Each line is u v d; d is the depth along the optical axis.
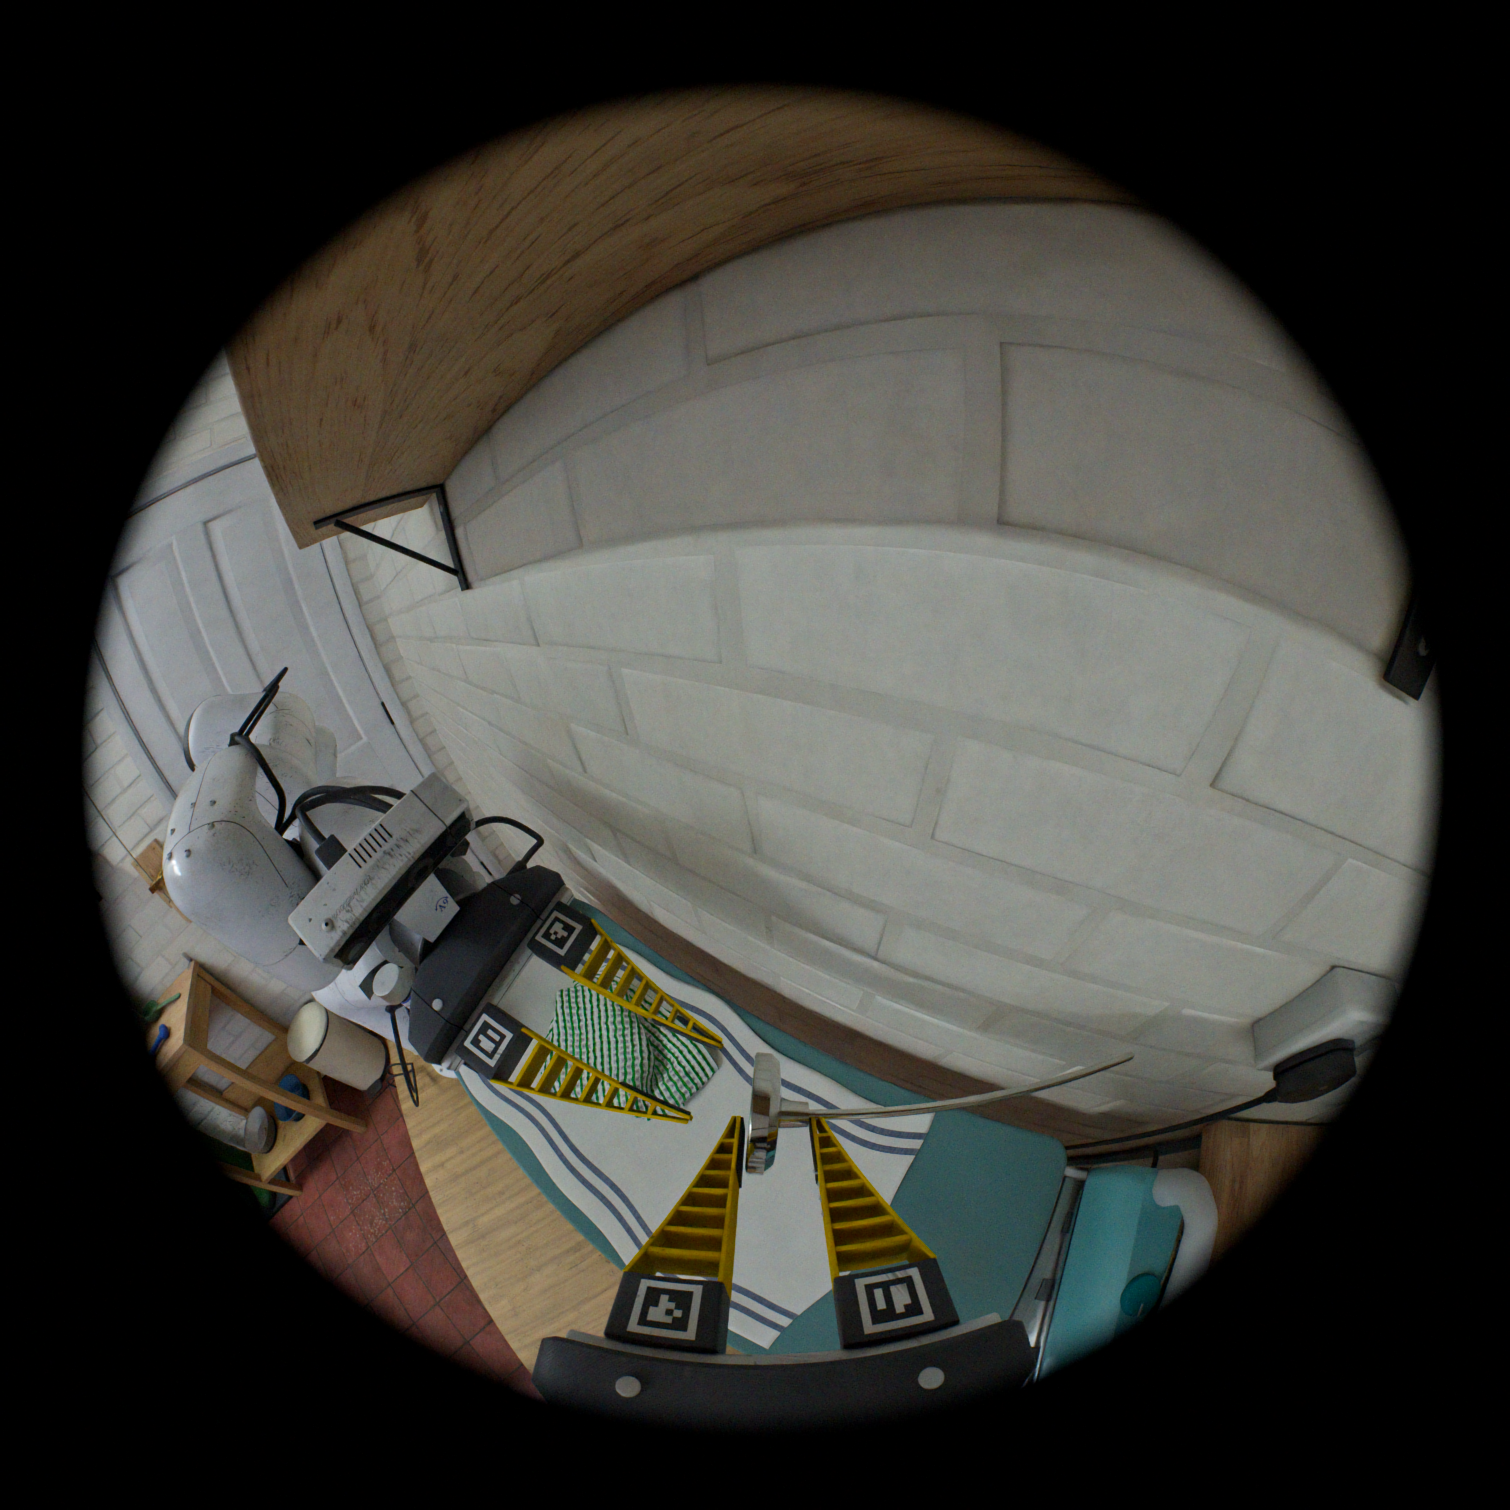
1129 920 0.136
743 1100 0.307
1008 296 0.050
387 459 0.149
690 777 0.277
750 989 0.515
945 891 0.200
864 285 0.067
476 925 0.145
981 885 0.183
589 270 0.063
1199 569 0.065
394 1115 0.649
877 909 0.246
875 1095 0.299
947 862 0.190
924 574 0.124
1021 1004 0.216
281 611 0.540
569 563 0.227
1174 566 0.071
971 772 0.154
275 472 0.074
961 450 0.092
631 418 0.142
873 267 0.061
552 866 0.898
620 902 0.650
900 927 0.244
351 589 0.712
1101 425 0.061
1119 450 0.063
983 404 0.079
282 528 0.455
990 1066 0.292
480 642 0.400
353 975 0.252
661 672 0.235
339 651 0.742
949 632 0.130
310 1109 0.398
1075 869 0.144
